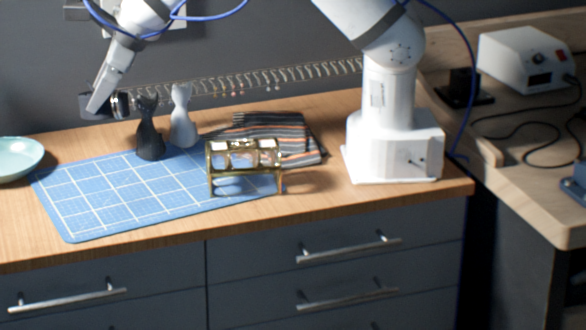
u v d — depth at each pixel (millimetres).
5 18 1659
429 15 1858
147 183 1539
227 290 1484
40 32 1684
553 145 1561
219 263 1461
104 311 1445
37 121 1747
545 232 1385
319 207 1455
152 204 1478
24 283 1393
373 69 1473
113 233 1408
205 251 1454
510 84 1753
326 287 1529
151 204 1478
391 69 1375
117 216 1450
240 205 1470
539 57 1710
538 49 1734
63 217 1454
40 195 1518
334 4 1330
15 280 1387
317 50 1829
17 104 1725
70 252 1377
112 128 1736
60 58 1711
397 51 1346
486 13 1887
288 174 1552
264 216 1438
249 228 1435
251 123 1671
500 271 1544
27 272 1387
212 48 1775
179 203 1477
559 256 1398
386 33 1336
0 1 1645
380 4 1326
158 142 1598
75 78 1733
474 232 1609
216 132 1682
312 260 1446
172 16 1414
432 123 1526
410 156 1492
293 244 1481
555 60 1732
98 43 1717
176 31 1744
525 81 1716
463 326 1691
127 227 1420
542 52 1733
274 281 1499
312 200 1475
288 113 1687
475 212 1596
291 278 1505
